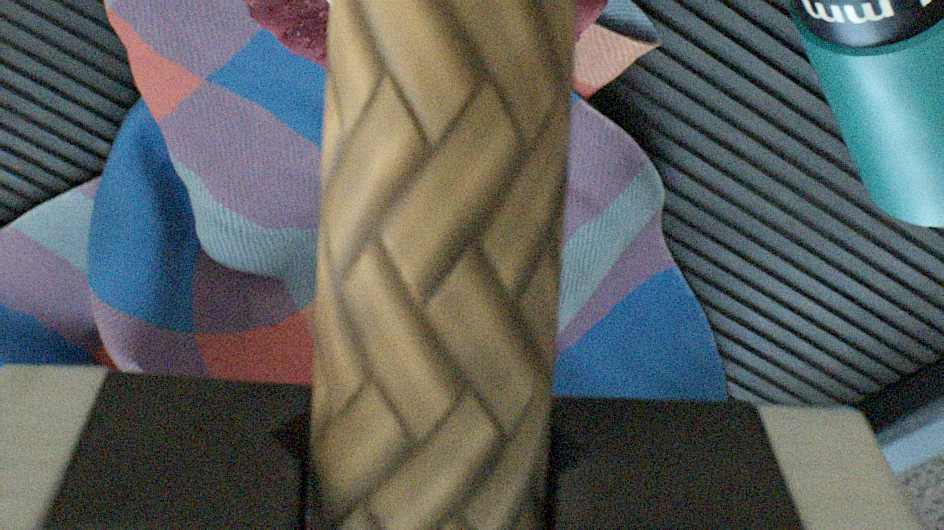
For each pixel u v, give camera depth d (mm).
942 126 324
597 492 71
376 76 68
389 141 68
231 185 370
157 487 70
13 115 386
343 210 70
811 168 387
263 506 69
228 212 374
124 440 73
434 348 68
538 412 72
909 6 305
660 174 390
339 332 71
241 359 387
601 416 78
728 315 424
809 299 418
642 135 381
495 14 68
